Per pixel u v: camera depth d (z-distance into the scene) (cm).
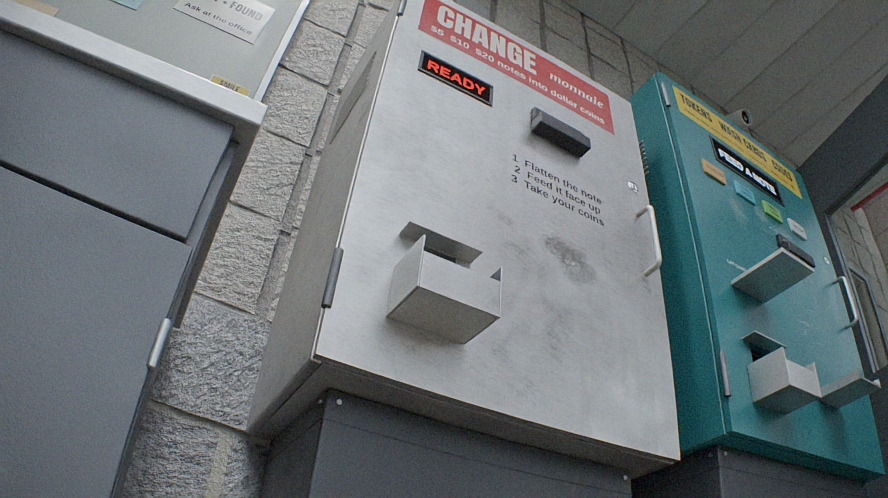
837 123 253.2
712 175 125.2
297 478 67.7
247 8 131.8
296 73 134.4
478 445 75.8
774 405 93.1
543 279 87.9
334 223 80.8
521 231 90.8
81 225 43.0
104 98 49.6
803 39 222.5
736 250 114.9
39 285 39.0
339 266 71.0
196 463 82.2
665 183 124.4
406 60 98.7
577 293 90.0
